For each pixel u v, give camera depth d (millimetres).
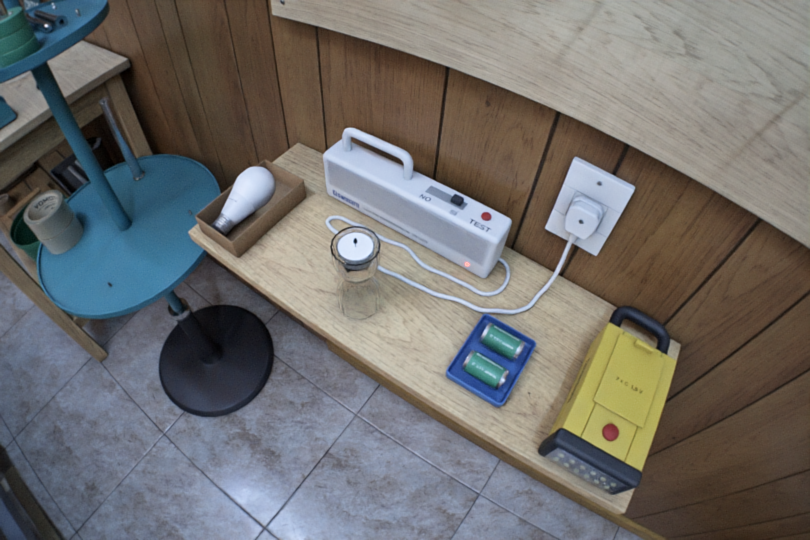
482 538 1053
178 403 1236
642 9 288
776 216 319
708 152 331
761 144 292
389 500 1117
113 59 903
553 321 539
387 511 1098
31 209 729
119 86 945
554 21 342
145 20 752
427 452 1204
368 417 1264
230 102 777
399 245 600
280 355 1373
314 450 1196
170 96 908
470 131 513
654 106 338
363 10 451
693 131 328
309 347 1395
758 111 278
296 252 592
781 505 582
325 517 1081
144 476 1102
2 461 1056
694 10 262
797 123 261
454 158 559
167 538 1002
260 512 1076
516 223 571
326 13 483
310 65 589
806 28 215
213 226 583
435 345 516
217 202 608
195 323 1150
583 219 459
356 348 511
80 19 482
